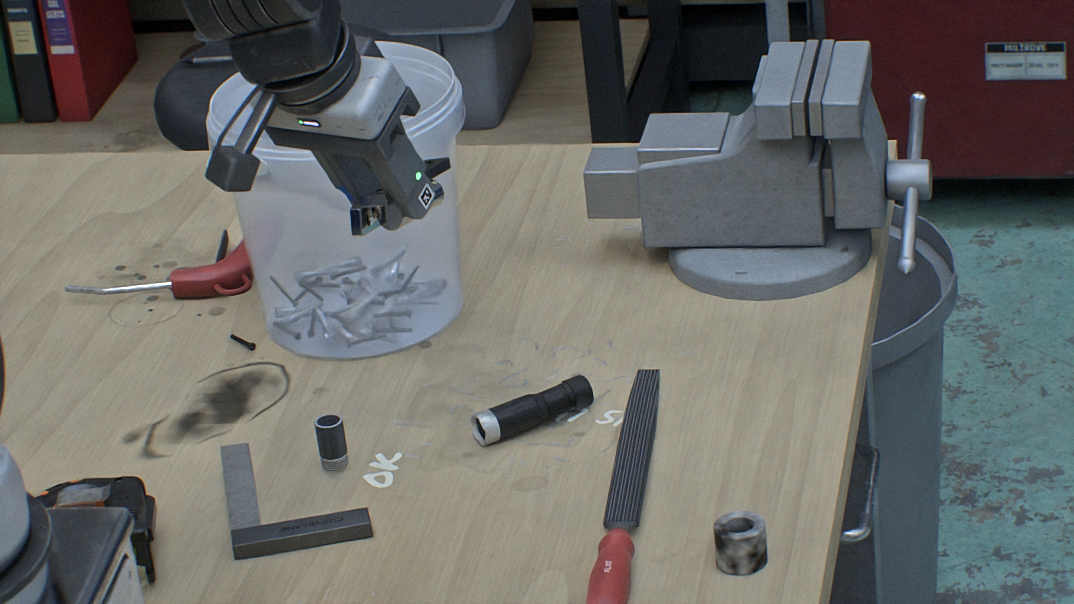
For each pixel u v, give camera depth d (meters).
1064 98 4.096
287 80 1.749
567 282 2.284
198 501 2.035
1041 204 4.322
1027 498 3.575
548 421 2.086
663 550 1.912
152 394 2.188
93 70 4.506
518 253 2.340
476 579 1.904
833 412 2.053
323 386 2.170
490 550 1.935
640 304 2.236
